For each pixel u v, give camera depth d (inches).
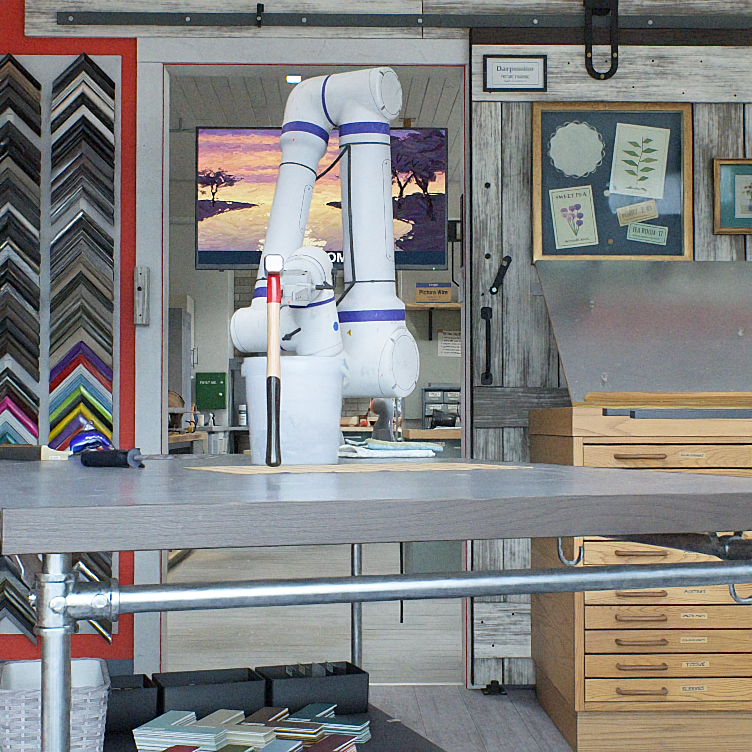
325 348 109.38
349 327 116.05
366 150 115.65
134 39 182.71
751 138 182.56
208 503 48.22
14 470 82.31
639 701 143.19
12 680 107.80
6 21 182.34
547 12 183.36
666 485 61.88
